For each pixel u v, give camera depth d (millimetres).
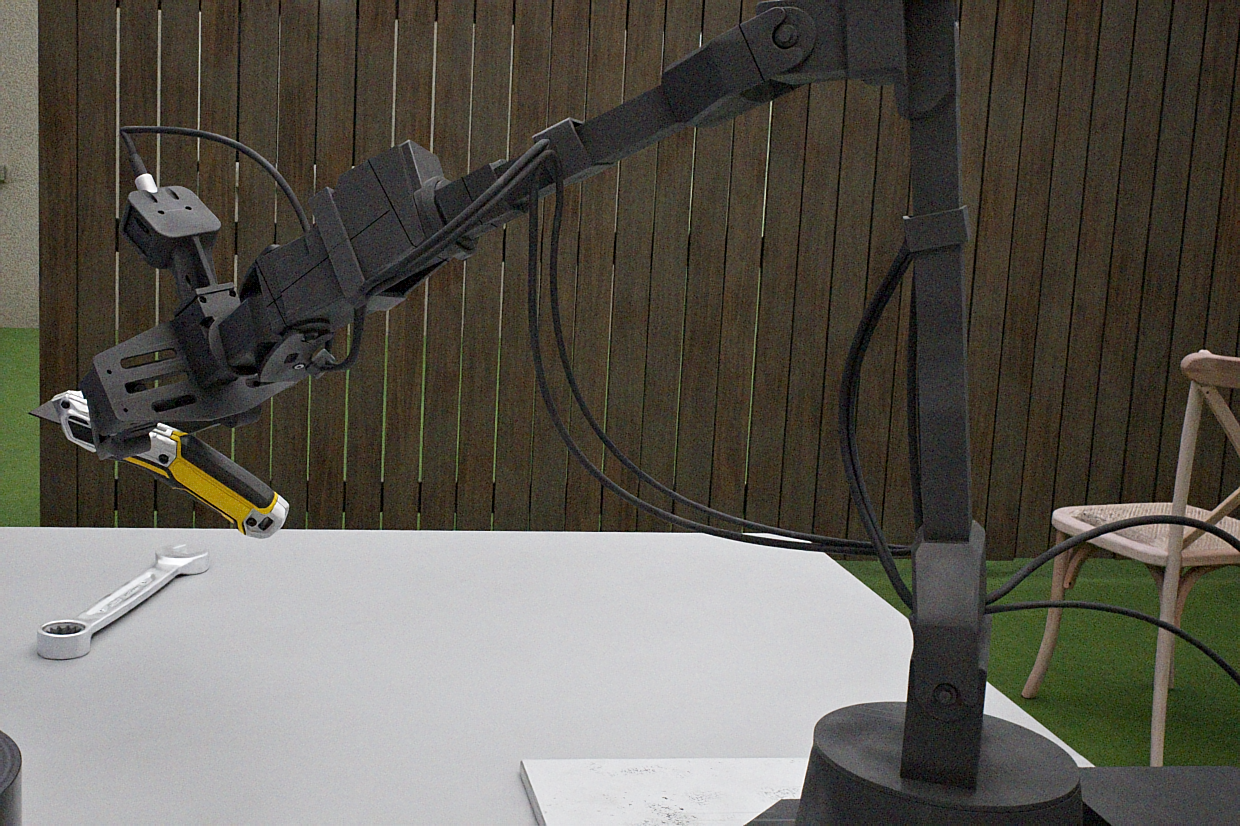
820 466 4311
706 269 4187
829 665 1105
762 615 1216
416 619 1176
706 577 1316
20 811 561
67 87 3934
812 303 4235
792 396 4271
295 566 1306
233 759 906
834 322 4250
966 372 708
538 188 739
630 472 4255
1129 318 4340
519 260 4128
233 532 1407
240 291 874
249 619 1162
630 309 4183
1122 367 4361
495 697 1020
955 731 683
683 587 1284
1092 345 4342
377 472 4178
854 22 657
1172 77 4244
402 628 1154
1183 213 4310
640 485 4264
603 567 1335
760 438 4280
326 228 802
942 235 680
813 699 1037
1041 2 4171
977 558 685
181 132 899
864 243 4224
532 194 740
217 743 929
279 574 1281
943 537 698
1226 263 4346
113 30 3924
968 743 682
